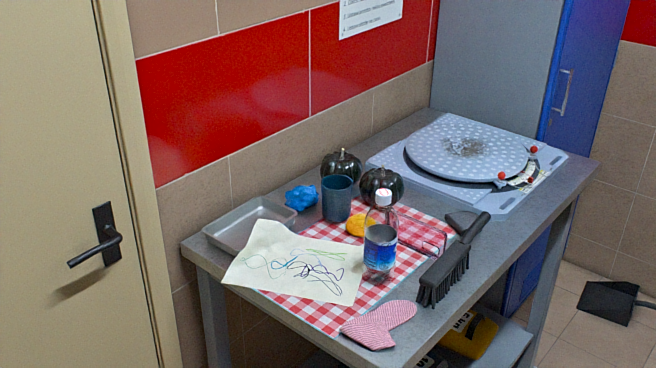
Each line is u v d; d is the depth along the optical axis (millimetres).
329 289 1302
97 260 1296
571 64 1939
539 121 1951
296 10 1500
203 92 1360
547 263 2001
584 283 2719
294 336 2028
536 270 2495
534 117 1942
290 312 1241
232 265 1359
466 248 1330
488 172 1651
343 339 1179
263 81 1496
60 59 1082
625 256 2653
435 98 2163
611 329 2472
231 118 1455
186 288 1538
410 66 2007
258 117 1527
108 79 1166
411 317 1229
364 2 1696
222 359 1616
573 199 1697
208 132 1413
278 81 1538
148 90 1245
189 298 1560
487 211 1534
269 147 1599
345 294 1289
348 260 1389
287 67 1546
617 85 2397
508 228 1509
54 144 1129
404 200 1616
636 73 2334
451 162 1698
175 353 1570
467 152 1747
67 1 1056
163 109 1291
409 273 1352
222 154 1473
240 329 1778
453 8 1981
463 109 2105
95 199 1239
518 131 1999
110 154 1230
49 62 1068
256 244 1394
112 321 1388
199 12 1277
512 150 1764
